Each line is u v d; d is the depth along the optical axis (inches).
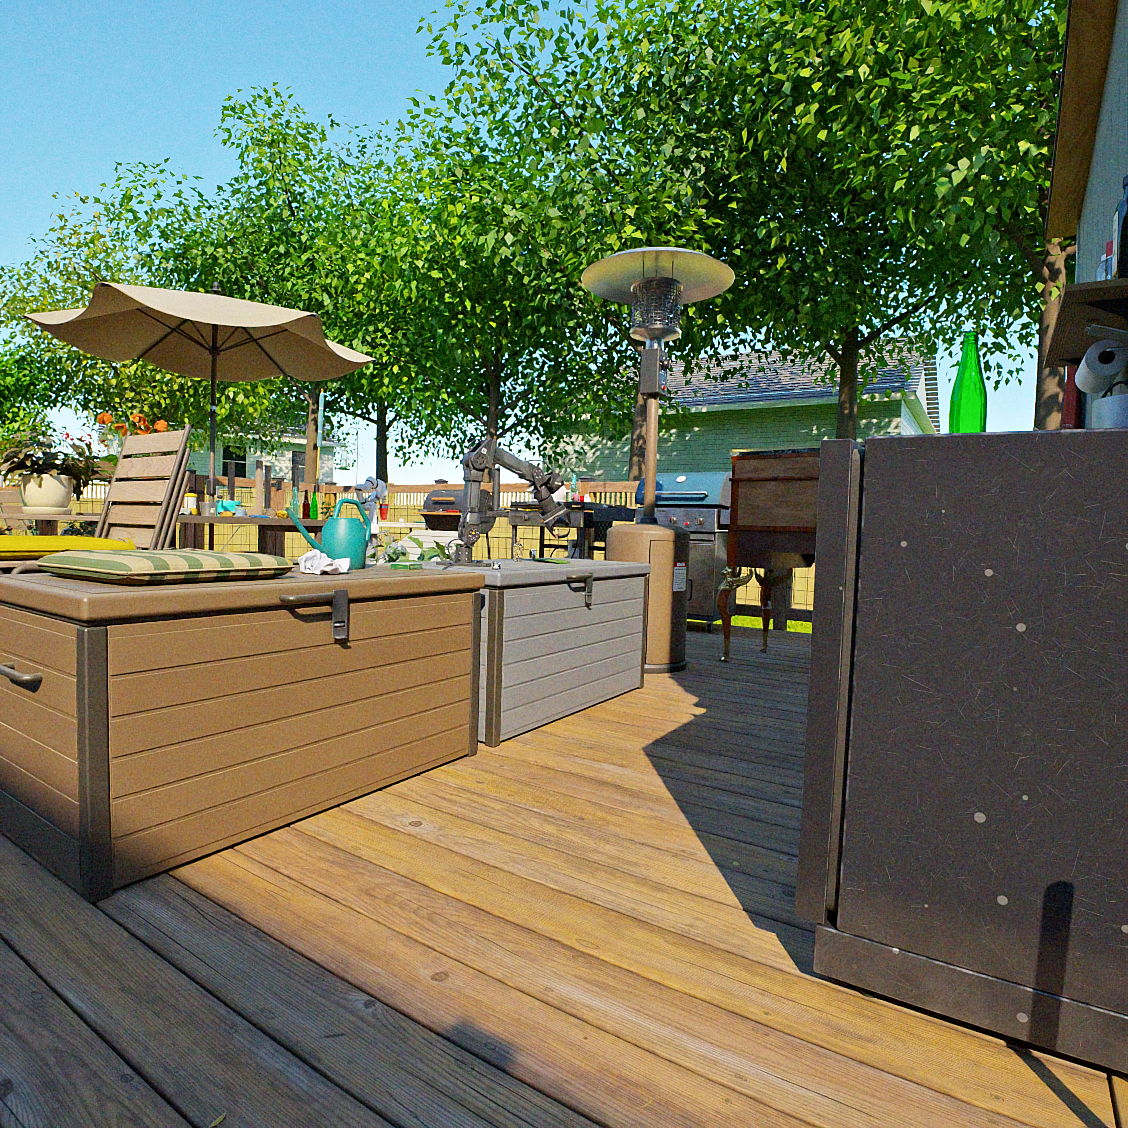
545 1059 35.80
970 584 37.01
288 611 61.32
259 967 42.35
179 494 83.68
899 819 39.15
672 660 139.40
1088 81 101.14
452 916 49.27
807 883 42.07
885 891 39.60
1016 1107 32.74
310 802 64.15
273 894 51.10
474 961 44.07
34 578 56.65
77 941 43.75
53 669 50.54
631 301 157.71
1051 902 35.08
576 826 65.26
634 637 120.46
